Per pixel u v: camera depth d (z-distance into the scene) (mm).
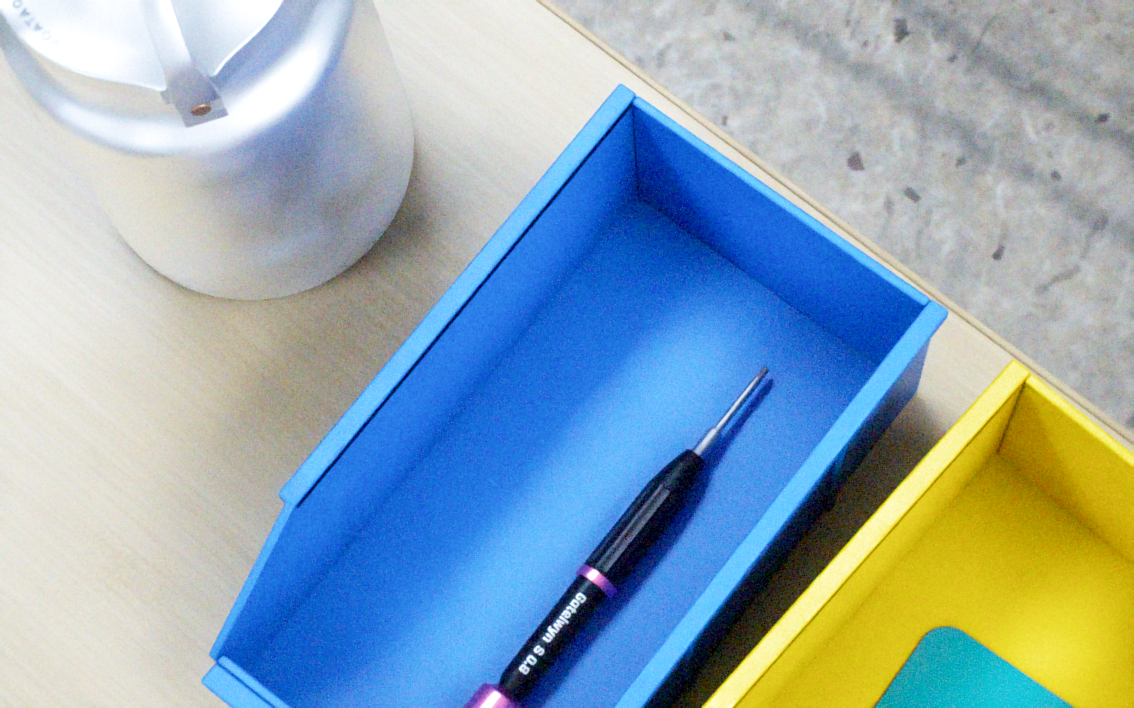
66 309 783
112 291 784
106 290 784
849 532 749
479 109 796
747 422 757
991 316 1564
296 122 675
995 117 1603
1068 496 731
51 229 791
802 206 781
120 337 780
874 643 735
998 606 736
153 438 769
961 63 1616
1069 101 1604
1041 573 738
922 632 735
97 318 782
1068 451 701
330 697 738
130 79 638
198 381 774
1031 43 1617
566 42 802
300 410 769
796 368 761
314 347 775
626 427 758
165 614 752
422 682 738
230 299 781
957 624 735
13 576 758
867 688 731
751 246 746
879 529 672
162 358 777
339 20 672
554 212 717
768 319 766
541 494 753
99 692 747
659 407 759
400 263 782
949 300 769
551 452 757
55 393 775
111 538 760
